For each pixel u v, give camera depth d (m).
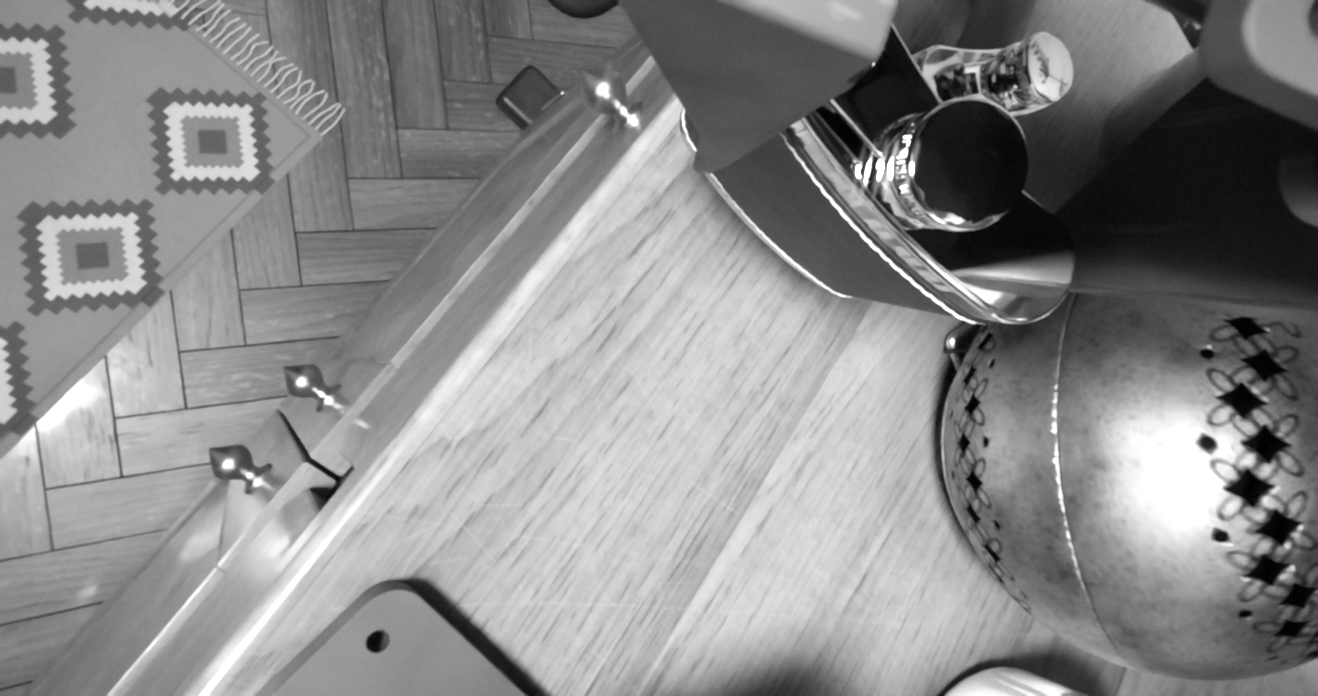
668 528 0.260
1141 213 0.124
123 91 0.852
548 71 1.108
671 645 0.260
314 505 0.326
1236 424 0.213
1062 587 0.243
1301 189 0.062
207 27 0.899
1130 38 0.405
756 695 0.277
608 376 0.250
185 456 0.878
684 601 0.263
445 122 1.034
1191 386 0.219
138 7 0.862
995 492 0.255
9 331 0.799
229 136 0.902
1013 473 0.248
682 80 0.078
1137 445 0.221
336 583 0.209
